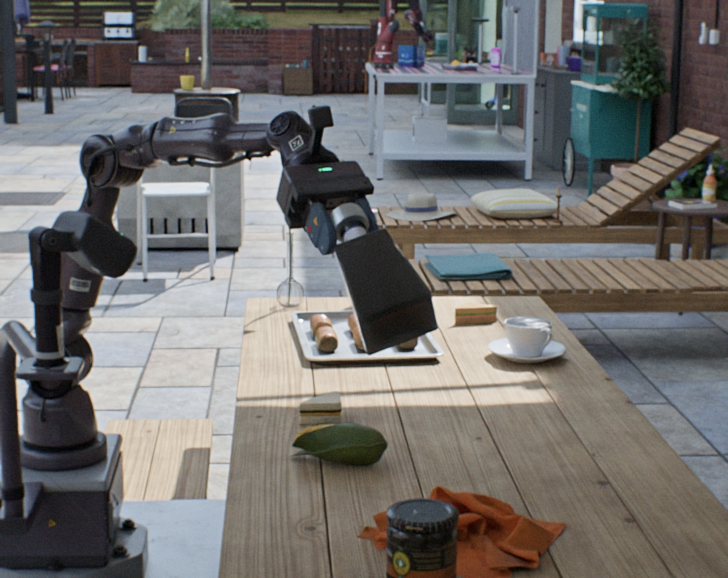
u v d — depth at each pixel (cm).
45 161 1175.2
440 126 1138.2
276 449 201.9
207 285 668.3
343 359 247.9
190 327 581.8
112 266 130.8
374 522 173.8
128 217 748.6
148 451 285.4
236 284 671.3
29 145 1303.9
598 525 173.4
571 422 216.5
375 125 1553.2
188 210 750.3
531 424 215.3
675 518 175.9
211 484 392.6
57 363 130.1
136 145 165.4
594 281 529.3
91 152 167.9
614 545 166.9
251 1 2301.6
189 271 701.9
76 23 2287.4
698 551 165.1
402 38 2058.3
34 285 128.4
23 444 179.7
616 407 224.7
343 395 230.1
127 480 267.9
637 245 793.2
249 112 1711.8
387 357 249.1
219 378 503.9
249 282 676.3
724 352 549.3
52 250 127.5
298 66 2023.2
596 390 234.6
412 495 183.6
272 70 2053.9
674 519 175.5
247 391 231.8
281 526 172.1
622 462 197.6
